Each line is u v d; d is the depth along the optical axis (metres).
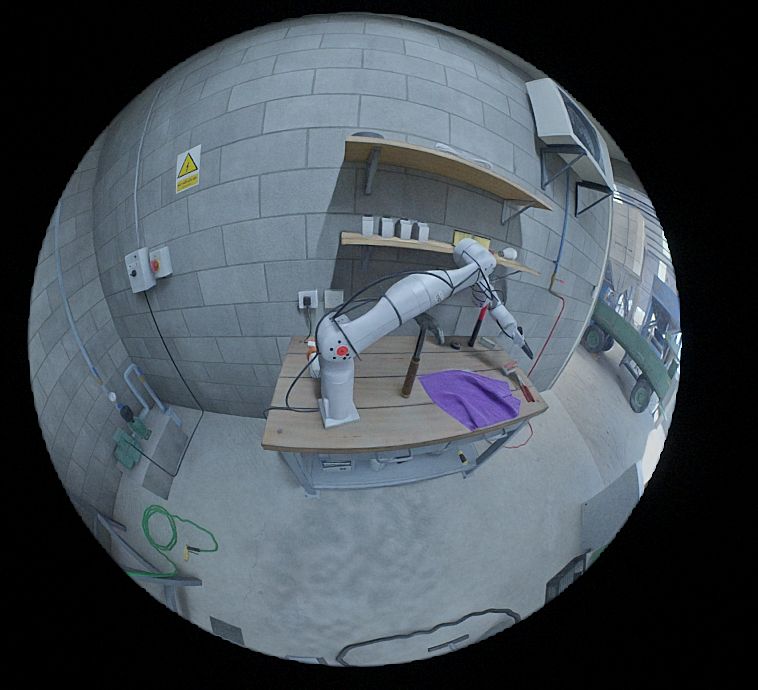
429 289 0.414
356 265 0.848
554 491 0.715
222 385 1.224
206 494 0.830
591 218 0.547
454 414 0.630
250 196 0.627
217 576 0.343
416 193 0.671
